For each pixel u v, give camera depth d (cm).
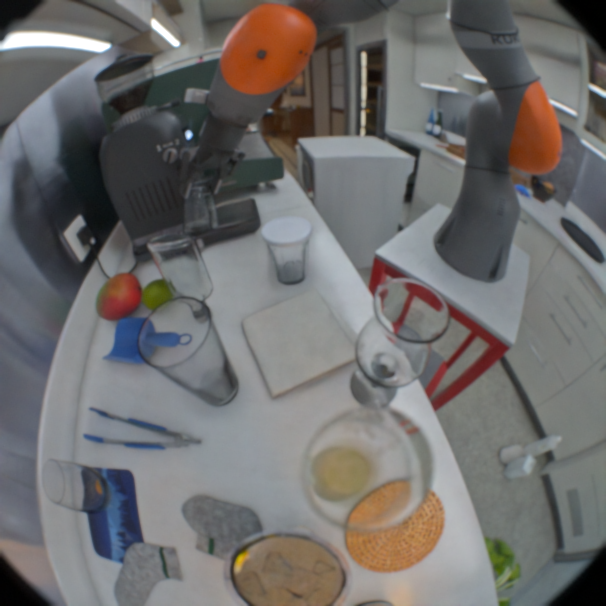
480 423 97.3
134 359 31.6
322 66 259.6
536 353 83.1
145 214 47.0
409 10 76.9
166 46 61.0
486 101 26.7
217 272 50.3
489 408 101.5
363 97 188.6
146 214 47.1
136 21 10.4
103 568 9.9
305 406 30.8
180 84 42.3
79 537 12.3
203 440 27.7
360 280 46.0
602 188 43.2
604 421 31.7
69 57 8.6
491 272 47.7
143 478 23.0
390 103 152.9
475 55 17.6
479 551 12.4
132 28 11.6
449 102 139.5
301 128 391.1
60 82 18.8
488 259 44.6
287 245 37.7
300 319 39.3
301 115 371.2
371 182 132.3
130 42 38.8
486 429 94.0
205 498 21.7
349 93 188.8
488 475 76.5
